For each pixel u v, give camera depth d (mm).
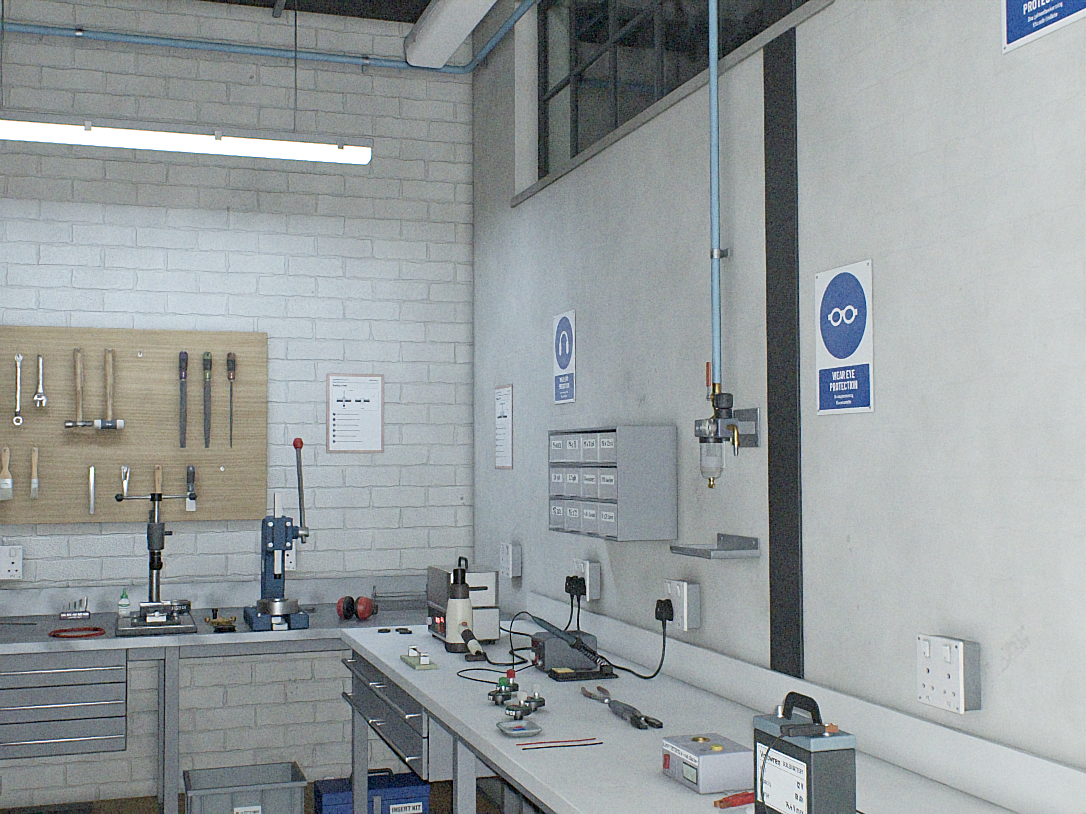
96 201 4825
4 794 4640
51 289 4761
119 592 4776
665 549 3401
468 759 2944
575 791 2179
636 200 3614
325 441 5065
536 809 4425
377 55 5197
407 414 5176
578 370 4059
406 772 5115
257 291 5004
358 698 4150
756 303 2926
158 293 4884
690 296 3266
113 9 4873
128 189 4864
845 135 2572
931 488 2289
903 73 2383
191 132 4290
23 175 4746
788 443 2765
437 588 3976
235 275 4979
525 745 2529
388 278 5174
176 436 4865
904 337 2372
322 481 5055
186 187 4933
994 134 2133
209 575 4902
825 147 2645
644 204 3558
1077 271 1945
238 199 4995
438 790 4846
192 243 4932
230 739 4902
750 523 2944
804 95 2728
